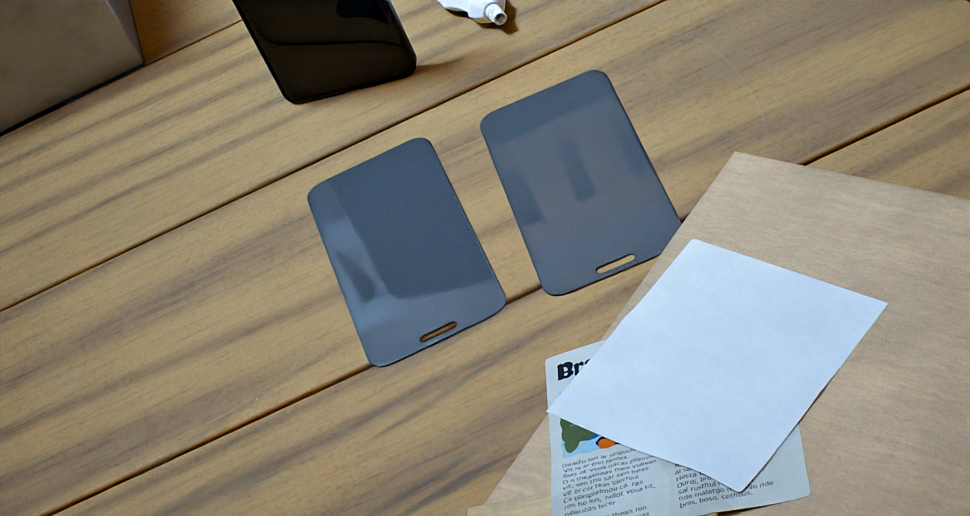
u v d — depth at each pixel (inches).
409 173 36.11
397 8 40.45
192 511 31.58
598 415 29.80
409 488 30.32
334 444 31.60
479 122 36.60
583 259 32.76
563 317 31.96
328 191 36.56
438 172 35.84
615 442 29.31
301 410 32.46
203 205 37.69
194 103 40.46
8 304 37.57
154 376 34.41
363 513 30.26
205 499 31.68
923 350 28.55
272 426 32.42
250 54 41.10
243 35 41.76
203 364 34.19
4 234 39.36
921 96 32.93
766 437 28.33
